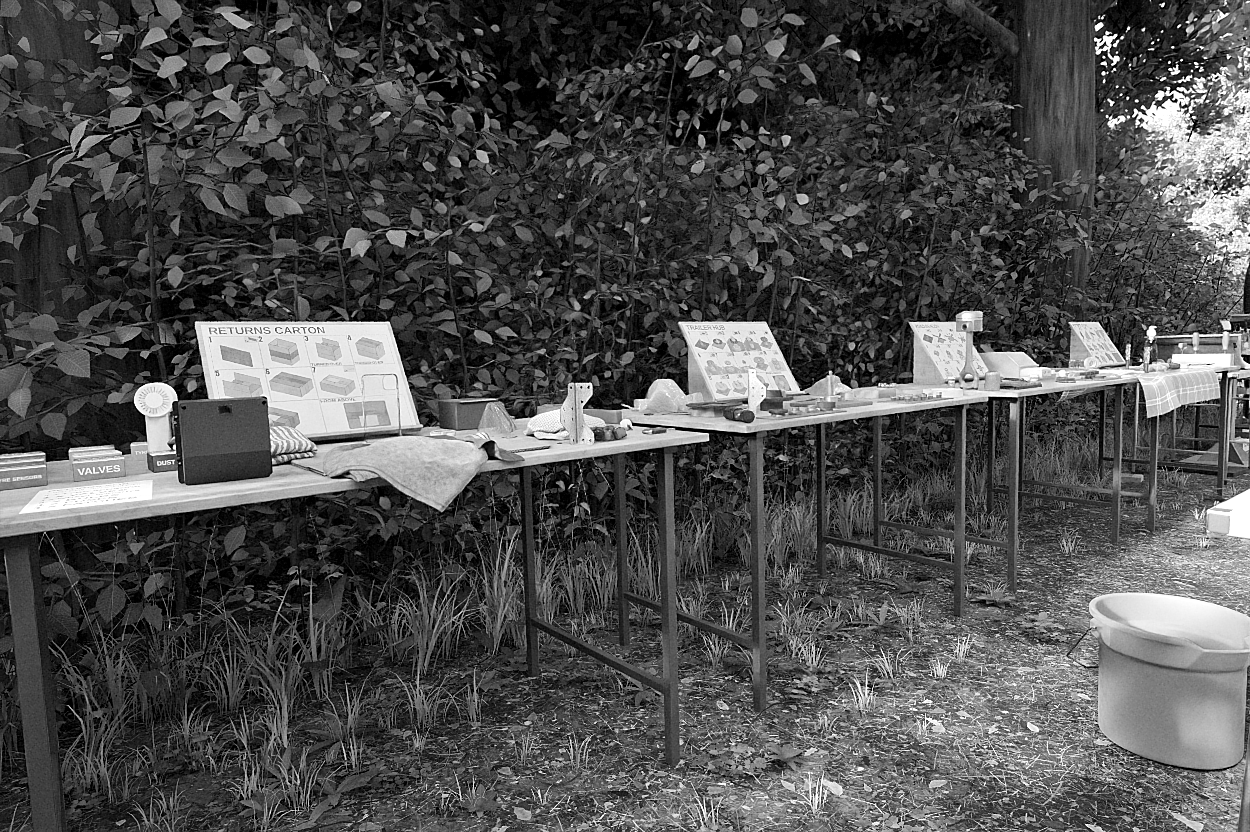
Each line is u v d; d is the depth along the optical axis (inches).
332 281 99.61
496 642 92.76
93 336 75.40
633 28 246.80
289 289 88.52
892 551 108.99
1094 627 68.65
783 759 66.04
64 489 45.90
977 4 336.80
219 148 83.65
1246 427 223.38
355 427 68.04
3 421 98.39
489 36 229.50
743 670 85.78
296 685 79.17
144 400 55.00
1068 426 218.76
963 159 196.47
